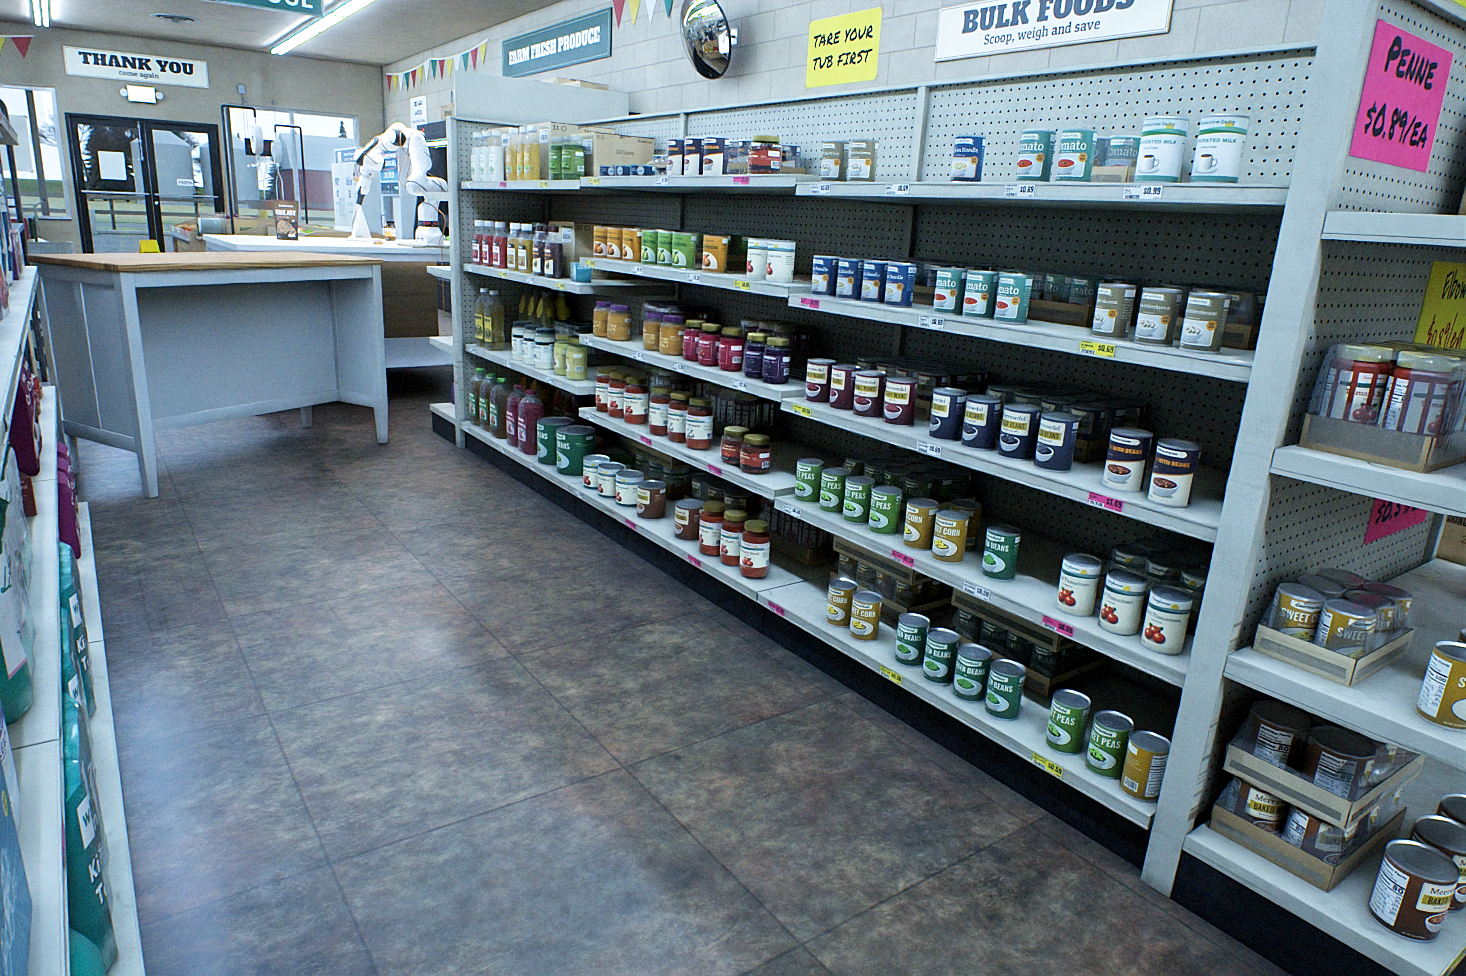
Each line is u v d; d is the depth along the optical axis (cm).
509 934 151.9
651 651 254.5
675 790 193.1
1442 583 193.1
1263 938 154.5
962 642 230.1
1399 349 141.6
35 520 174.2
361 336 446.5
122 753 194.3
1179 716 162.1
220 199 1339.0
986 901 165.3
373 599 277.7
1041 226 226.7
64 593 172.1
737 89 705.2
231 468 402.8
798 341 292.0
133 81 1234.5
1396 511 190.0
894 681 221.0
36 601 140.1
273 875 161.8
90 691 181.2
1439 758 130.0
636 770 199.3
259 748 199.2
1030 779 194.9
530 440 394.1
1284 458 142.5
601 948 150.0
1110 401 204.5
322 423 492.7
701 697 231.4
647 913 158.3
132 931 129.4
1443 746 129.4
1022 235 231.5
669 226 363.3
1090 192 167.7
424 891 160.3
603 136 345.0
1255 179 184.6
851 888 167.0
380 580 292.0
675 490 343.0
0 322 162.5
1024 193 179.0
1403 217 125.5
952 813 190.2
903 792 196.5
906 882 169.2
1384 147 142.9
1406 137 146.7
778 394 250.3
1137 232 206.6
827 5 615.1
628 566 315.1
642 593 293.2
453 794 187.6
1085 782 180.1
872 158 219.6
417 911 155.6
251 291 411.7
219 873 161.4
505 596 285.2
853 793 195.3
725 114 324.8
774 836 180.2
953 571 208.0
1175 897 167.2
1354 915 145.6
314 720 211.3
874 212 272.2
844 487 243.3
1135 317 203.3
